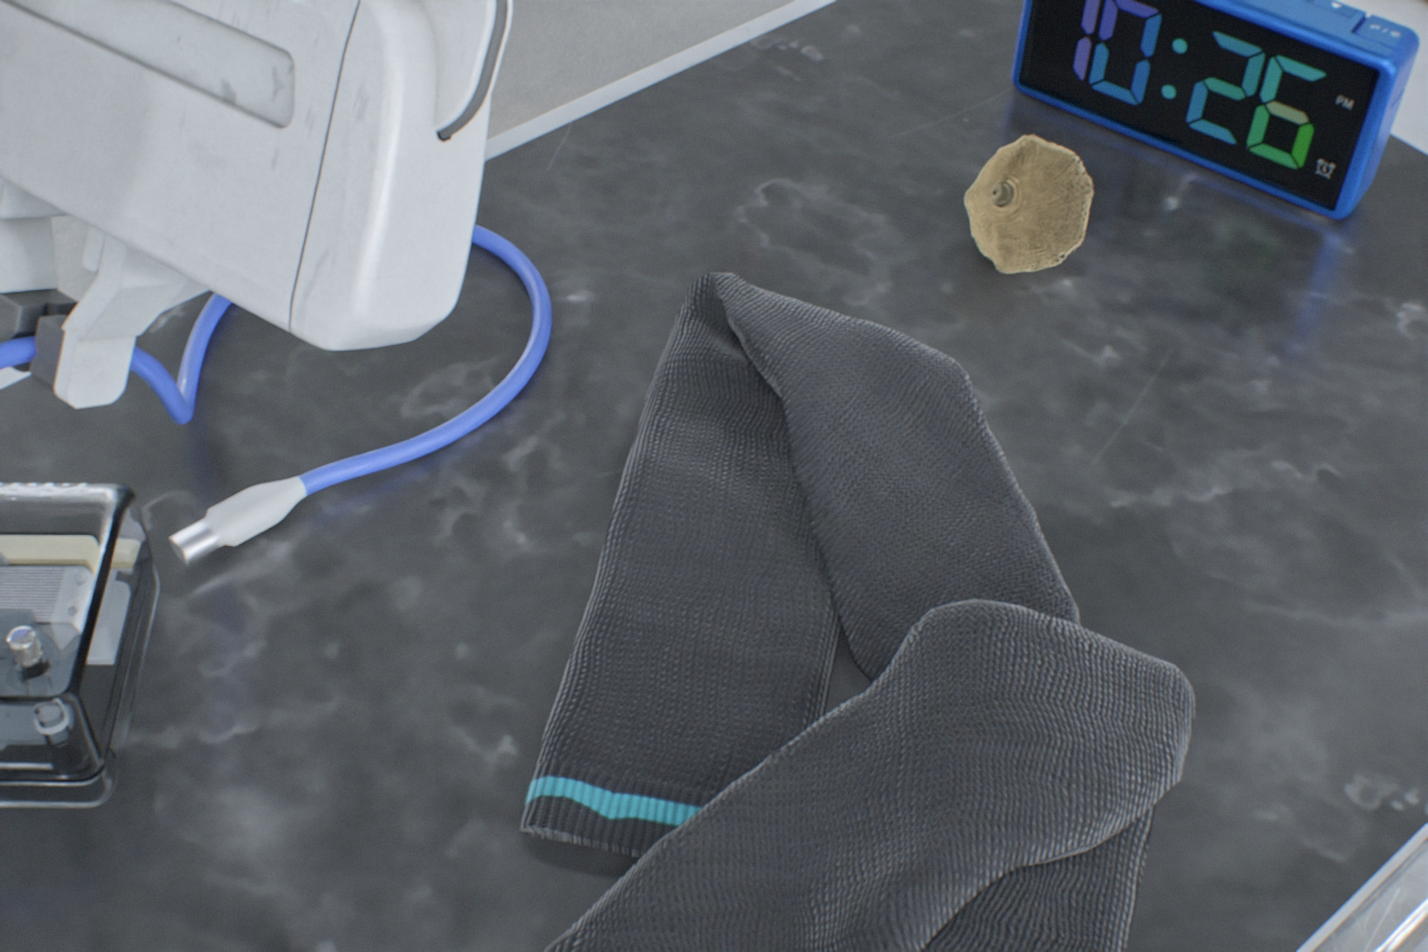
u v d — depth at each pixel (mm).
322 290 364
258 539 514
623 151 647
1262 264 611
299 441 542
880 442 521
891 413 528
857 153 649
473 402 555
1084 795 425
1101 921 424
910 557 502
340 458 537
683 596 492
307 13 356
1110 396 563
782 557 501
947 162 646
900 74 685
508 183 632
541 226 616
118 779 456
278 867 440
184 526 517
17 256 432
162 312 581
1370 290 603
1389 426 557
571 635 493
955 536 509
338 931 428
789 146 651
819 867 423
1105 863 435
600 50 2307
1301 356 578
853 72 685
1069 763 428
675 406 544
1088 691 447
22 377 560
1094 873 433
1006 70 689
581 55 2298
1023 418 556
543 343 567
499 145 649
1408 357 579
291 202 365
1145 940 431
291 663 484
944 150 651
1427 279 607
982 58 694
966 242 615
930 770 428
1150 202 633
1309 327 589
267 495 510
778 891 423
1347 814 457
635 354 572
